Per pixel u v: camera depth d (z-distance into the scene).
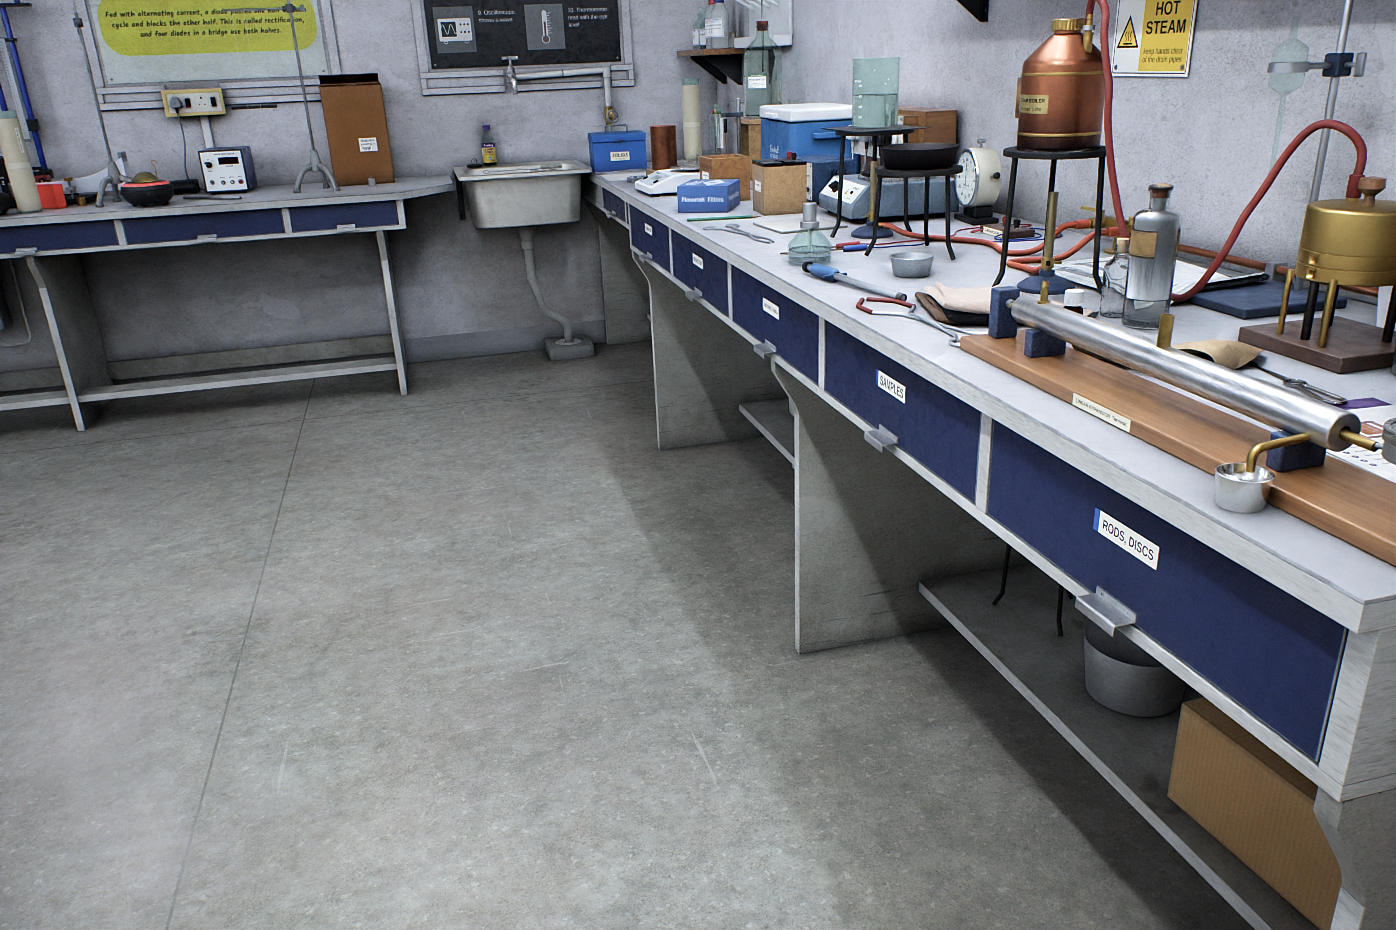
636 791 1.713
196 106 3.687
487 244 4.161
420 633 2.216
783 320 1.762
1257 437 0.901
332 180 3.597
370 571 2.498
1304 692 0.753
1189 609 0.861
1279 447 0.798
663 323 3.057
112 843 1.643
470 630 2.220
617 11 3.980
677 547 2.557
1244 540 0.765
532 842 1.610
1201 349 1.102
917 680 1.982
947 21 2.377
